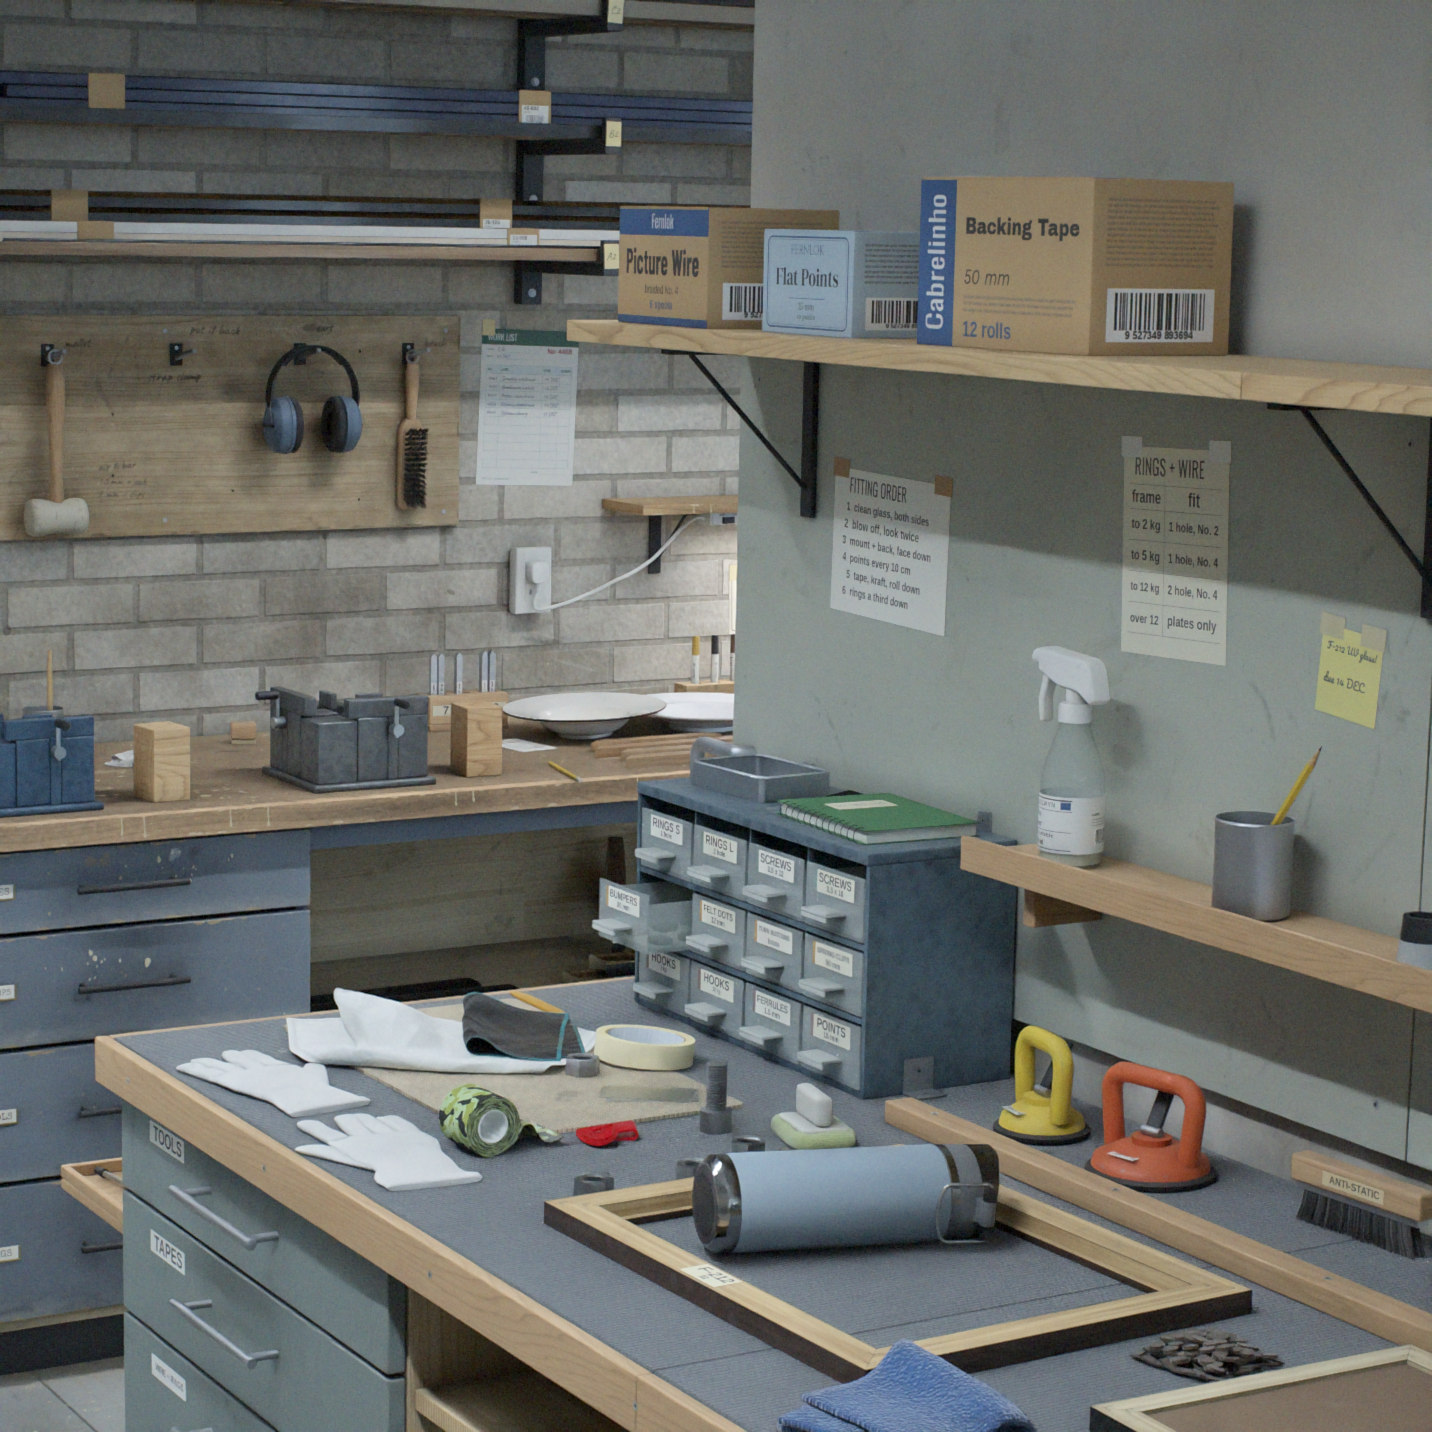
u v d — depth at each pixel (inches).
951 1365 90.73
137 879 189.43
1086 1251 104.63
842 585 135.56
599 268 213.89
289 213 209.66
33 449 207.28
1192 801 116.88
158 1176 128.11
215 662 216.47
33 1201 188.86
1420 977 100.84
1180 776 117.38
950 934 124.76
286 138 213.87
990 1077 126.72
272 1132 117.68
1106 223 109.28
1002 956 126.19
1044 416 123.04
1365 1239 107.72
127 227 201.53
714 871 131.32
